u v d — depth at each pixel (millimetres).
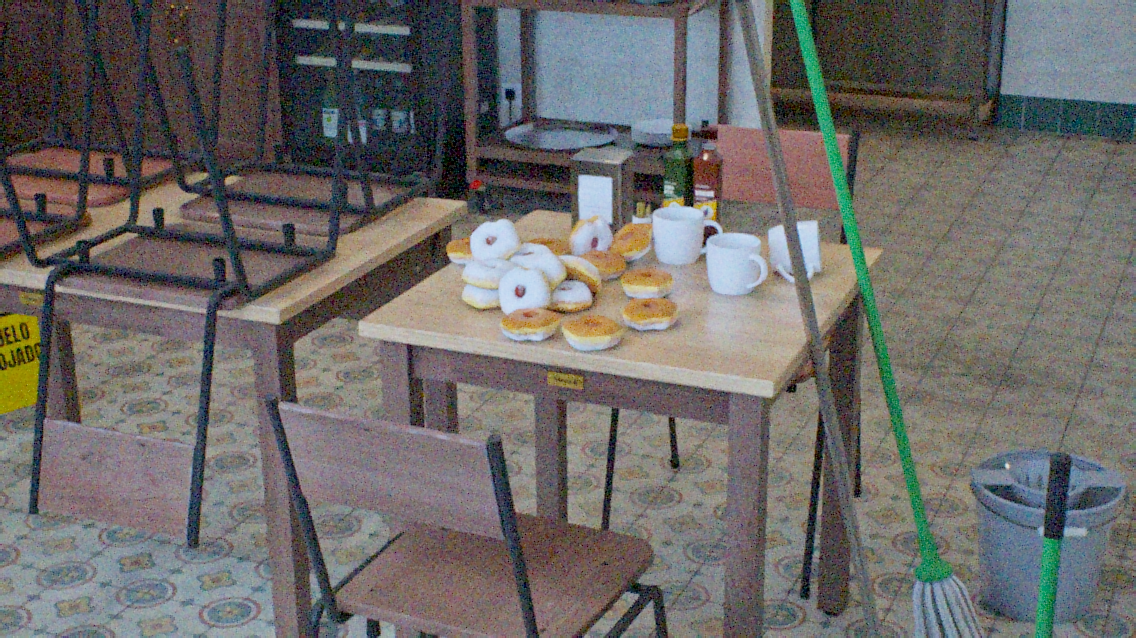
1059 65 6876
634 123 5903
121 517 2824
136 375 4501
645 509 3721
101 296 2913
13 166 3525
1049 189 6162
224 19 3594
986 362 4539
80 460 2851
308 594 3035
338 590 2504
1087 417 4182
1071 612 3231
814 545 3554
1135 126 6836
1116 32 6747
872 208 5947
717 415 2555
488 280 2737
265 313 2783
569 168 5913
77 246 2883
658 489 3816
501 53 6245
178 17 6221
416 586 2464
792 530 3620
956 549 3532
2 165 2780
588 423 4172
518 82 6256
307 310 2933
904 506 3724
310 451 2210
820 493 3789
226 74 6220
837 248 3062
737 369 2504
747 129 3607
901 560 3488
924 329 4784
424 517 2191
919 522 2975
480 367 2698
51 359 3859
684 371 2508
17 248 3015
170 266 2930
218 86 3608
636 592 2507
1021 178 6309
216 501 3776
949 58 6814
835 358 3086
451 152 5974
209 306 2734
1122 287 5116
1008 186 6205
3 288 3052
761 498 2575
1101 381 4404
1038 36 6872
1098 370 4477
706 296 2818
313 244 3045
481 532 2161
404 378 2745
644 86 6061
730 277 2805
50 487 2878
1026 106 6982
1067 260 5370
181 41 6250
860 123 7168
